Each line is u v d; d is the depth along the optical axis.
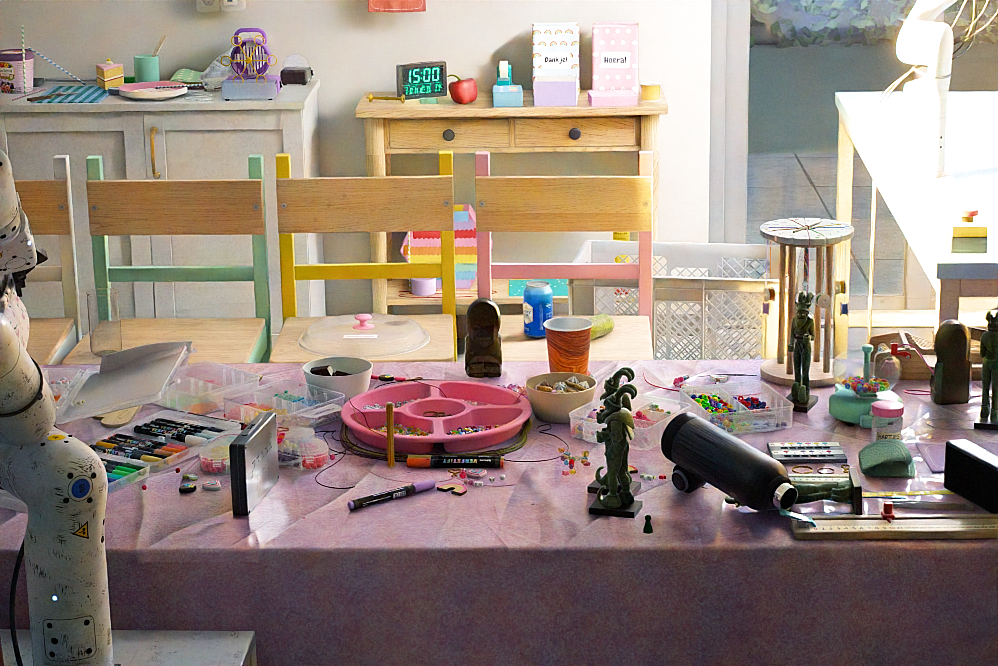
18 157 5.938
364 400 3.304
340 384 3.327
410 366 3.556
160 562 2.779
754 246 5.846
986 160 4.793
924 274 6.446
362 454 3.113
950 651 2.775
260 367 3.564
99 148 5.925
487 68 6.234
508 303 6.122
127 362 3.423
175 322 4.961
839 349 5.863
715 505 2.898
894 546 2.748
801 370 3.452
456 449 3.120
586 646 2.796
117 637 2.699
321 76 6.252
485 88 6.250
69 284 5.000
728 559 2.759
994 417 3.186
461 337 6.449
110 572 2.784
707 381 3.448
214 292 6.031
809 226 3.406
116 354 3.383
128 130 5.901
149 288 6.024
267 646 2.806
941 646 2.776
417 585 2.779
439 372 3.520
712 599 2.772
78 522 2.469
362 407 3.291
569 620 2.783
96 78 6.211
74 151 5.929
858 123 5.264
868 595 2.765
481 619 2.785
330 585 2.782
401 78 6.070
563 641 2.788
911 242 4.294
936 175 4.537
